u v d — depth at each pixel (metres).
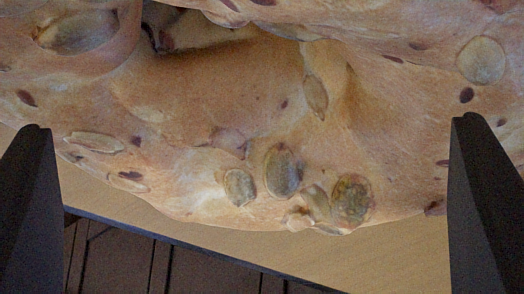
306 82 0.168
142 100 0.167
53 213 0.123
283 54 0.167
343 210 0.175
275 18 0.133
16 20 0.151
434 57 0.139
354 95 0.163
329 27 0.135
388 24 0.130
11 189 0.113
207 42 0.169
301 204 0.180
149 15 0.168
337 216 0.177
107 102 0.168
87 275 1.946
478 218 0.109
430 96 0.151
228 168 0.178
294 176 0.175
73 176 0.252
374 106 0.161
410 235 0.264
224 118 0.170
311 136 0.171
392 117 0.159
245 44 0.168
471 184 0.112
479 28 0.136
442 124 0.153
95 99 0.167
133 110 0.169
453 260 0.124
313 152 0.172
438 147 0.158
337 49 0.163
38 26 0.153
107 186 0.255
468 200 0.113
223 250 0.283
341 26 0.131
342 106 0.166
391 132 0.160
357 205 0.174
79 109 0.168
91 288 1.916
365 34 0.134
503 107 0.148
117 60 0.160
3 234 0.108
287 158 0.173
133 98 0.167
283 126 0.172
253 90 0.168
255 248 0.280
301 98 0.169
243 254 0.284
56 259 0.124
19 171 0.115
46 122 0.170
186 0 0.133
